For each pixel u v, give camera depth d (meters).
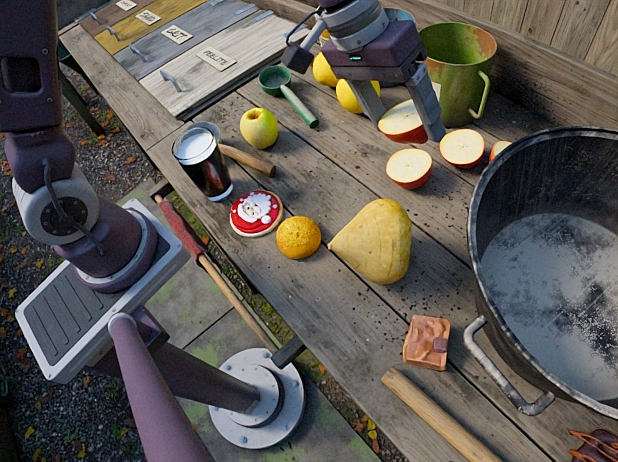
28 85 0.282
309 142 0.728
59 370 0.421
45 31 0.258
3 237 2.000
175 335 1.483
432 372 0.469
